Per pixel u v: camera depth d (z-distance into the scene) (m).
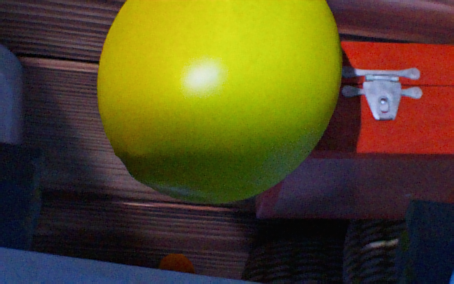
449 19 0.356
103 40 0.362
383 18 0.355
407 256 0.243
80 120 0.413
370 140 0.351
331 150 0.348
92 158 0.444
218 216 0.504
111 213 0.498
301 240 0.506
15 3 0.340
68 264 0.192
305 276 0.494
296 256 0.500
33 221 0.242
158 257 0.552
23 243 0.232
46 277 0.188
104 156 0.442
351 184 0.372
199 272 0.574
